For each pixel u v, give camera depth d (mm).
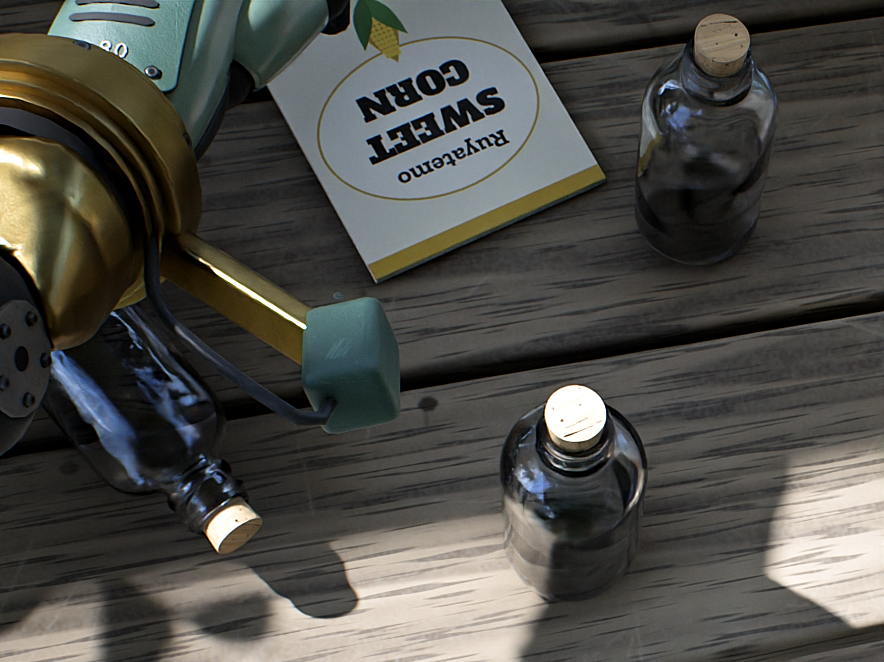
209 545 590
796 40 671
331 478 601
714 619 602
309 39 511
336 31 567
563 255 634
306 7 505
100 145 445
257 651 581
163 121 453
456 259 629
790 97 663
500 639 592
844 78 668
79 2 480
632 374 624
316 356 439
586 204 641
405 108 639
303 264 622
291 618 586
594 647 594
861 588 611
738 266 641
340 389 437
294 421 431
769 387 629
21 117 437
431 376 620
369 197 628
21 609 577
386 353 445
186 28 479
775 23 676
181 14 480
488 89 645
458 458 608
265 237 623
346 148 632
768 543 612
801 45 670
